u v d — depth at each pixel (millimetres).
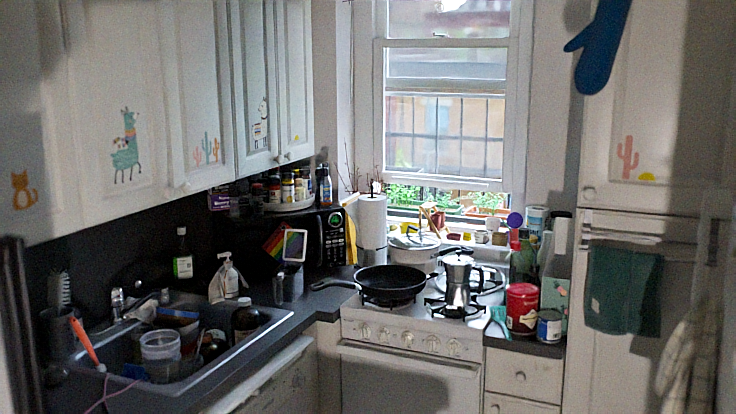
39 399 1192
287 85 2657
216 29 2214
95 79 1768
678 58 1802
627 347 2027
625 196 1934
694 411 1366
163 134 2022
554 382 2145
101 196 1828
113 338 2157
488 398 2251
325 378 2474
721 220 1857
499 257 2694
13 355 1163
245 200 2609
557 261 2351
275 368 2079
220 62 2244
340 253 2760
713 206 1847
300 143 2796
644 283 1894
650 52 1826
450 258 2272
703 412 1360
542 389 2166
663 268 1865
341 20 2878
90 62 1752
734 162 1803
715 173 1829
